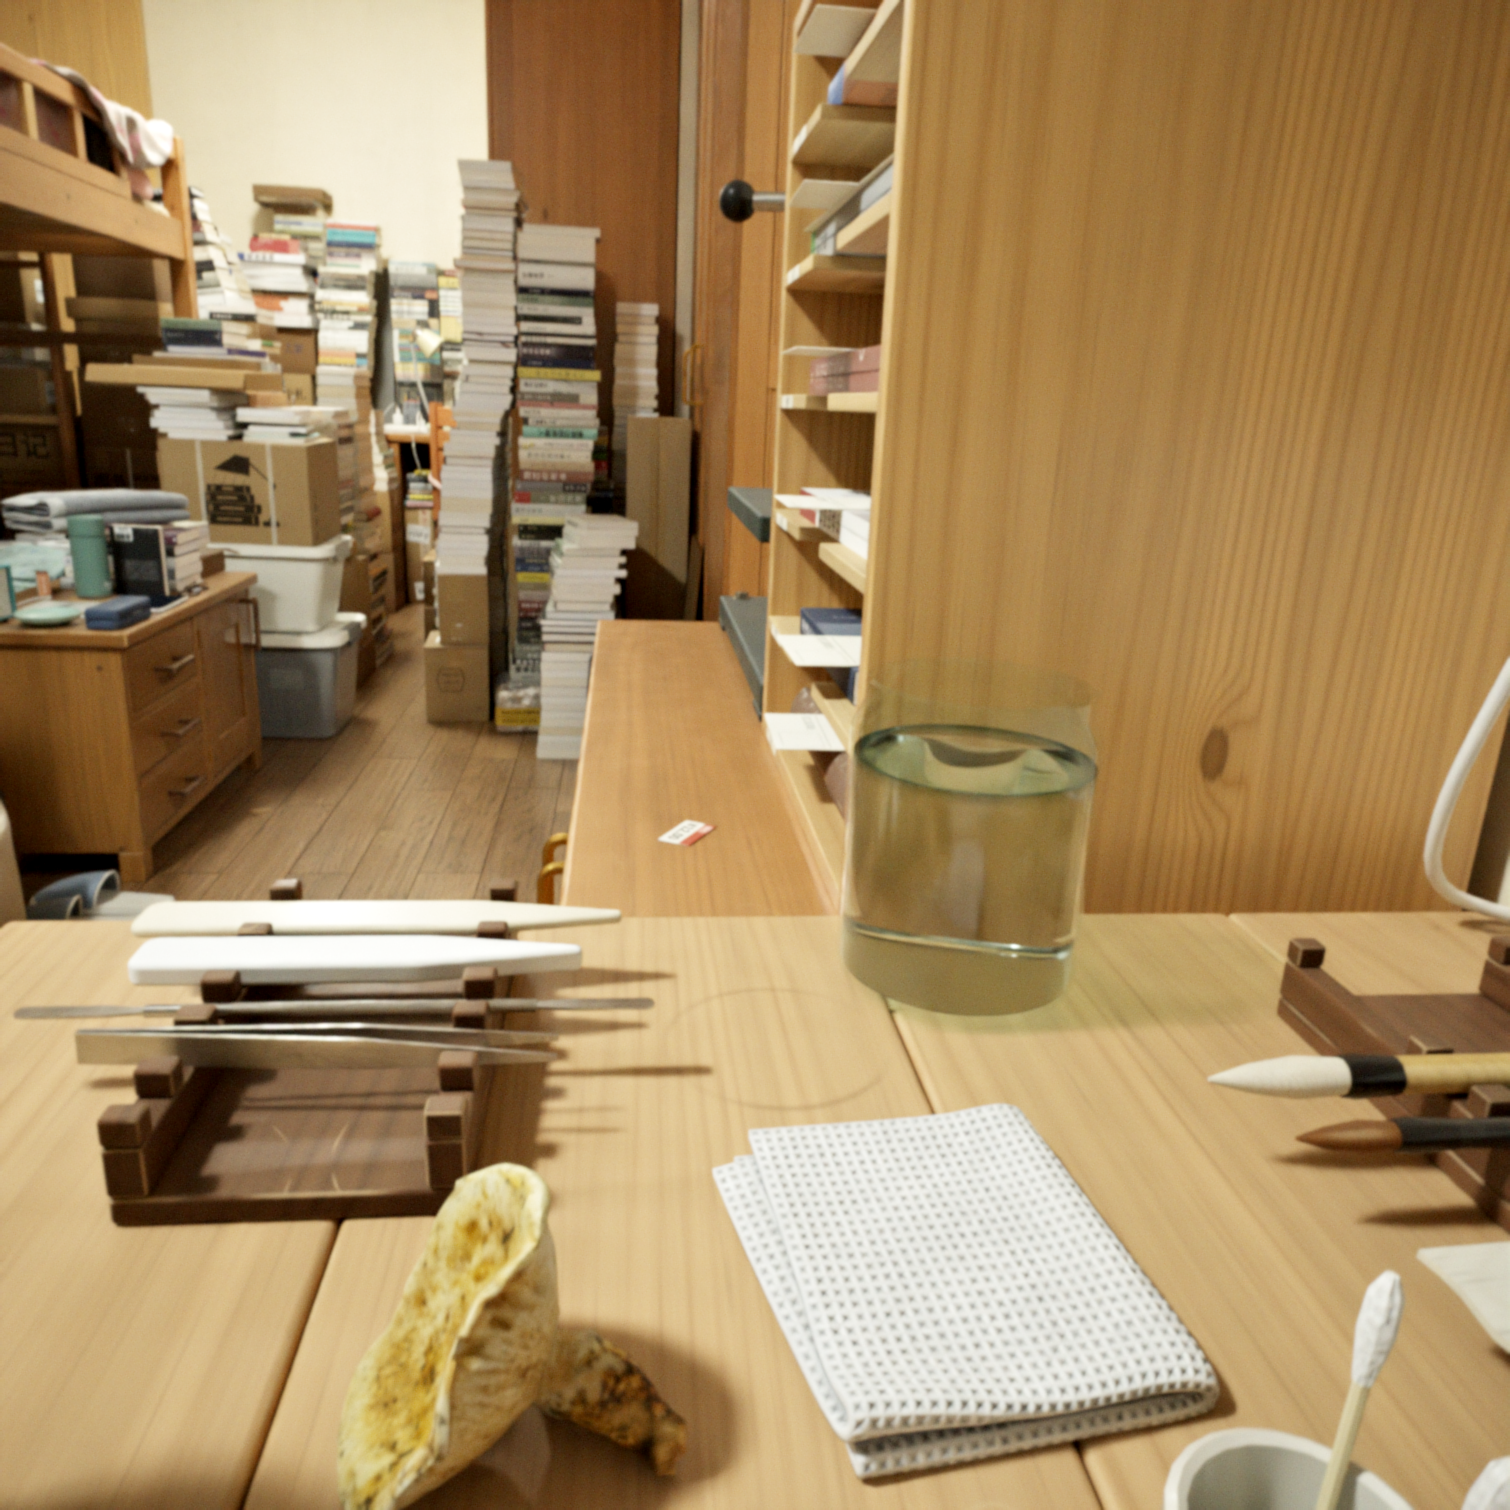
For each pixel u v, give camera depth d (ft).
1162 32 1.405
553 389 10.883
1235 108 1.439
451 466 10.912
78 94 10.699
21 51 16.497
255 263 16.678
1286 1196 1.019
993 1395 0.748
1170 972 1.426
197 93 17.016
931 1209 0.934
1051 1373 0.774
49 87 10.165
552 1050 1.196
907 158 1.416
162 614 7.564
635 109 11.936
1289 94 1.441
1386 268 1.516
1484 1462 0.763
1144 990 1.378
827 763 2.139
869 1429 0.720
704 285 10.301
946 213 1.439
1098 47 1.402
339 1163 0.966
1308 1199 1.016
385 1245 0.913
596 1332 0.837
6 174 9.477
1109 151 1.438
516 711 11.027
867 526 1.775
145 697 7.424
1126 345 1.509
